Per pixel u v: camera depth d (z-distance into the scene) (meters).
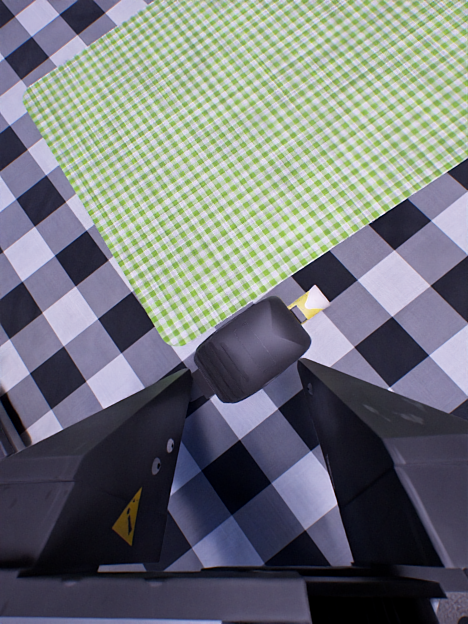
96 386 0.182
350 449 0.066
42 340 0.191
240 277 0.180
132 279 0.189
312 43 0.201
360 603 0.056
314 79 0.196
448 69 0.186
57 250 0.201
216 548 0.159
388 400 0.064
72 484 0.050
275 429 0.165
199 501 0.164
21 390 0.188
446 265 0.168
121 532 0.064
